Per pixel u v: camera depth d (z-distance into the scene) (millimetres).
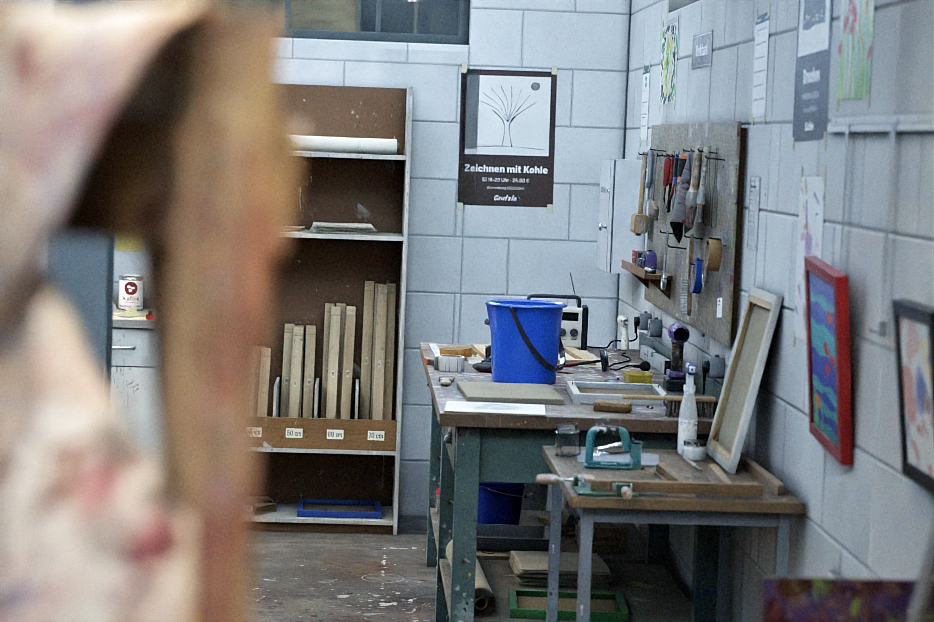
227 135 1212
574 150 9376
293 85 9271
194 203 1222
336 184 9315
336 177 9313
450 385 6986
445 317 9409
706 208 6908
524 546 7551
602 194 8859
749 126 6388
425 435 9447
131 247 9313
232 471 1180
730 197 6467
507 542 7547
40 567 1197
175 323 1220
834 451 4983
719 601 6242
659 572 7279
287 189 1222
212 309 1203
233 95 1213
